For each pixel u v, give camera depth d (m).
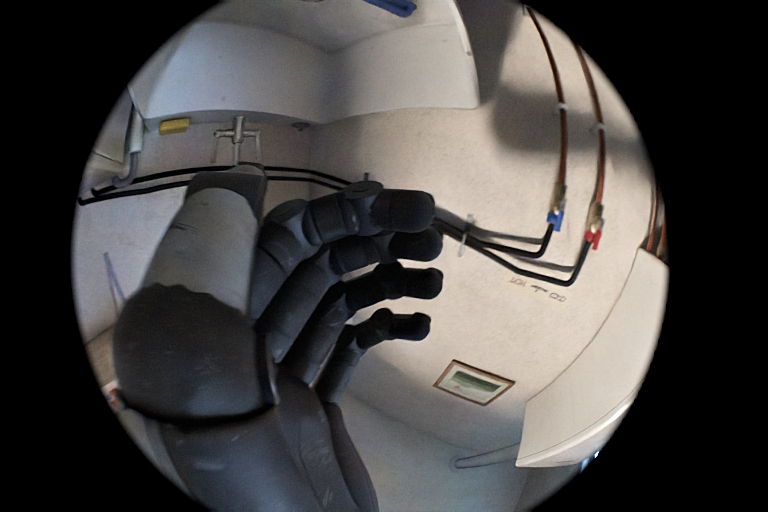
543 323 0.328
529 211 0.297
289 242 0.078
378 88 0.333
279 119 0.389
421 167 0.423
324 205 0.084
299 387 0.073
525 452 0.166
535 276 0.291
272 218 0.082
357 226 0.094
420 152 0.407
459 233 0.384
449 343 0.551
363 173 0.532
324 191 0.659
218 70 0.133
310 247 0.094
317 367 0.102
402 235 0.109
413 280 0.119
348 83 0.364
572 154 0.168
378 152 0.475
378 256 0.119
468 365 0.523
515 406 0.423
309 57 0.285
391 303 0.649
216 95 0.179
